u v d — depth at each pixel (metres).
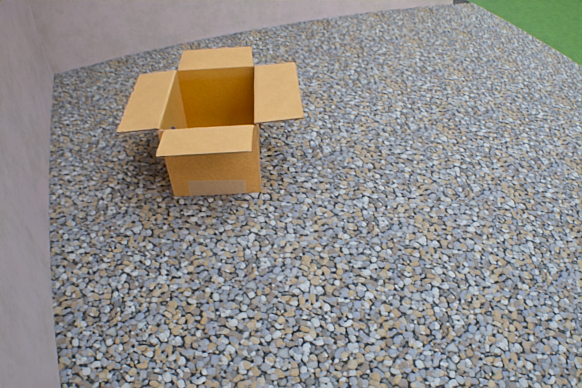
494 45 1.886
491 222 1.077
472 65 1.716
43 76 1.430
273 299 0.913
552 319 0.865
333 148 1.285
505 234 1.047
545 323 0.859
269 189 1.156
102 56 1.699
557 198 1.144
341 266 0.978
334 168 1.220
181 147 0.928
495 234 1.047
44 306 0.824
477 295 0.918
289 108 1.028
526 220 1.082
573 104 1.533
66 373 0.770
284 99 1.058
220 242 1.024
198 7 1.741
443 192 1.155
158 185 1.164
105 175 1.192
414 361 0.810
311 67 1.651
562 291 0.918
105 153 1.265
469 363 0.802
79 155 1.258
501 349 0.821
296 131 1.345
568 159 1.276
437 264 0.981
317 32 1.901
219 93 1.257
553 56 1.851
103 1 1.549
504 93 1.558
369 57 1.726
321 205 1.115
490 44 1.891
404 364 0.806
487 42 1.906
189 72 1.197
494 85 1.600
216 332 0.854
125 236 1.031
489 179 1.197
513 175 1.212
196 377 0.783
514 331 0.849
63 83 1.590
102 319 0.864
